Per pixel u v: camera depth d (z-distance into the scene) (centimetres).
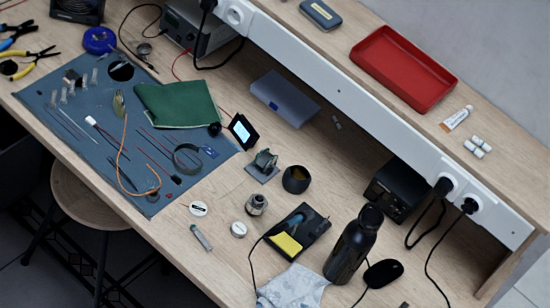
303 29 185.4
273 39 190.6
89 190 220.9
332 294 187.3
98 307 242.5
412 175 200.7
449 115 180.8
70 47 211.2
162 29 220.2
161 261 260.9
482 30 177.8
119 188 189.8
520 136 182.9
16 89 199.4
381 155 214.8
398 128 180.6
